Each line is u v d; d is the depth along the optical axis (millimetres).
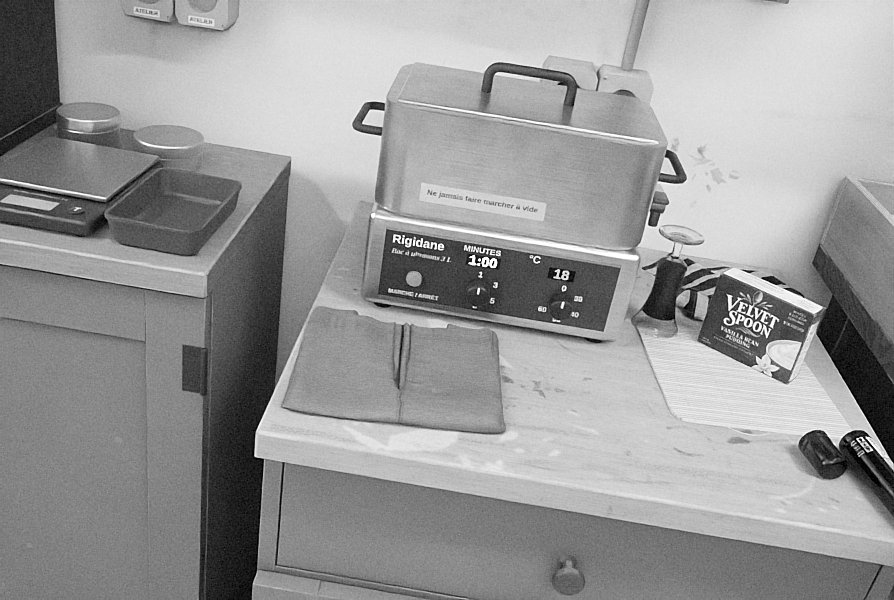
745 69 1140
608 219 899
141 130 1128
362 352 874
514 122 871
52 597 1155
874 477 795
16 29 1067
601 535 820
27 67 1108
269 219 1157
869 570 811
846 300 1104
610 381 914
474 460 768
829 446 815
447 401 819
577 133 868
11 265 910
